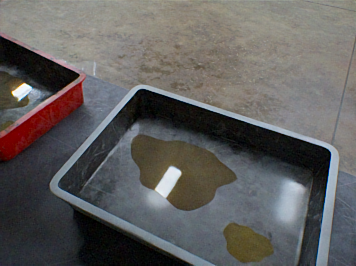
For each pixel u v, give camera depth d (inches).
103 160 20.21
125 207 17.93
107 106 24.30
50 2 57.67
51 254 16.18
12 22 52.19
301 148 19.14
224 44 47.26
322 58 44.58
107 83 26.36
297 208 17.88
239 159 20.40
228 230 16.93
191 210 17.79
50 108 21.30
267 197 18.39
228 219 17.40
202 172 19.65
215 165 20.04
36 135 21.40
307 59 44.40
